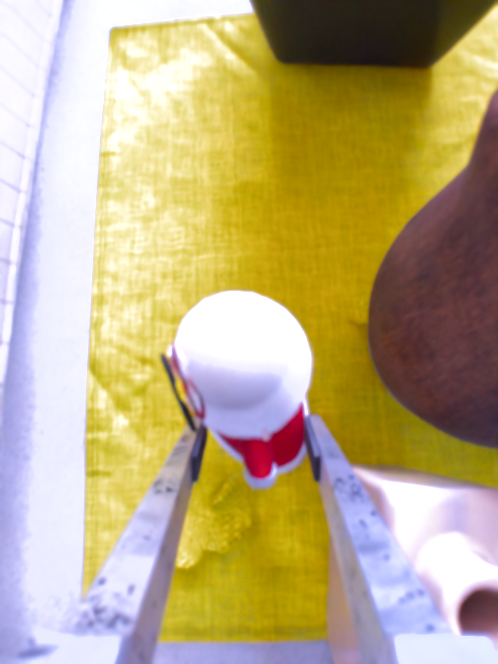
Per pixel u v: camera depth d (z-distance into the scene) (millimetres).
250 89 325
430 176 297
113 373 279
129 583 82
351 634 167
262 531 250
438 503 128
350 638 168
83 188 316
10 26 260
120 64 340
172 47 341
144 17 352
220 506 252
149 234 301
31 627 246
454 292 140
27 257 305
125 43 346
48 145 327
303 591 241
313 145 310
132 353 281
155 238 300
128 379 277
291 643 235
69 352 286
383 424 260
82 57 346
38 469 268
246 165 309
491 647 63
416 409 202
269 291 285
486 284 123
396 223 290
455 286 138
